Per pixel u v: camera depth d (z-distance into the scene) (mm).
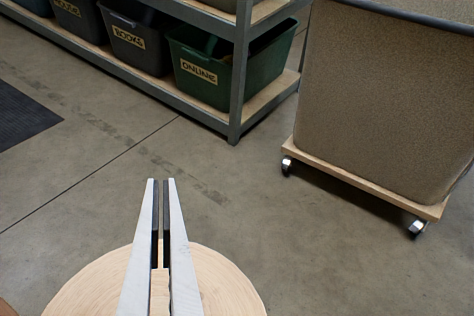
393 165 1370
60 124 1812
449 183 1318
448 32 1048
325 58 1278
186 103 1819
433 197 1368
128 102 1959
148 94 2017
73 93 1984
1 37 2309
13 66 2115
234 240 1413
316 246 1415
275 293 1280
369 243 1439
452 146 1217
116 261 633
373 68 1208
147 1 1631
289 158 1618
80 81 2061
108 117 1868
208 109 1791
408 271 1370
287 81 1989
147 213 129
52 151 1686
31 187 1542
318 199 1573
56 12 2167
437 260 1410
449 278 1364
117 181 1584
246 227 1456
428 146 1258
